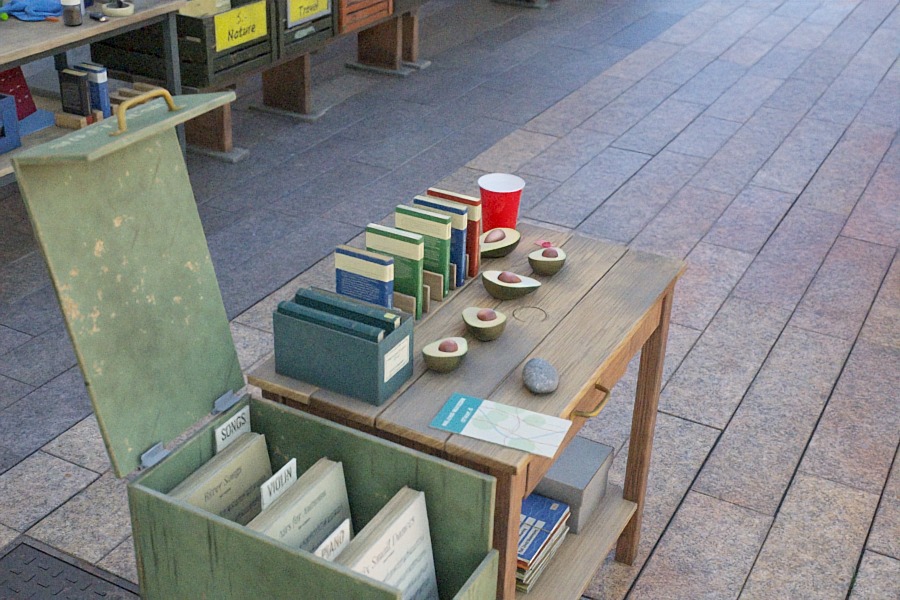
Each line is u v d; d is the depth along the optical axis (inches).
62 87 154.30
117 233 65.28
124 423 66.12
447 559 72.04
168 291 68.87
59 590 100.05
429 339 80.37
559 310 84.73
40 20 149.43
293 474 69.97
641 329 88.84
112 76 179.88
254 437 74.08
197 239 70.89
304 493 69.31
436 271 84.53
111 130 61.15
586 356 79.04
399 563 68.09
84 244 63.25
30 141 150.55
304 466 74.81
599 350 79.81
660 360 95.24
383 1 210.23
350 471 72.97
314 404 73.60
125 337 66.01
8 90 154.77
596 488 99.60
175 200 69.17
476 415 72.02
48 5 149.92
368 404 72.92
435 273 83.84
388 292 77.34
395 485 71.57
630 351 87.56
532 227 97.52
